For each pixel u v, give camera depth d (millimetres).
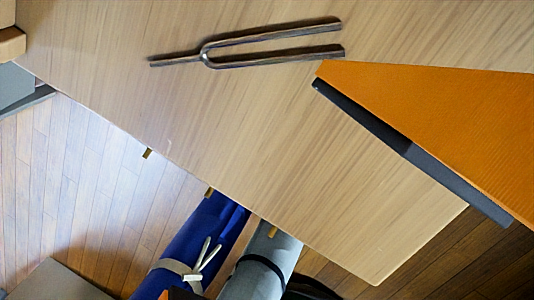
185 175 1455
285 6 216
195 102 269
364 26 207
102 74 284
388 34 205
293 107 246
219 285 1731
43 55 294
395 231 268
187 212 1555
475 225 1160
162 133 293
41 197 1860
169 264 443
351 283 1455
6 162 1814
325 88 67
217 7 229
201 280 452
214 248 479
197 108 271
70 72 293
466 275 1264
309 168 266
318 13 212
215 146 283
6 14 272
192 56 247
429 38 200
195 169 301
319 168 263
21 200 1938
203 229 489
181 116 279
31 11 276
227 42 233
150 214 1639
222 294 465
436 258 1269
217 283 1729
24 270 2340
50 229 1982
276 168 275
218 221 506
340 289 1491
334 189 268
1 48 273
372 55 214
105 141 1507
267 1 218
